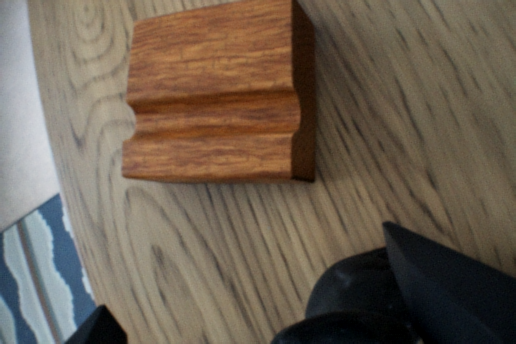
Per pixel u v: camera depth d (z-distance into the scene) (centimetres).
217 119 17.7
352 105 18.5
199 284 20.2
